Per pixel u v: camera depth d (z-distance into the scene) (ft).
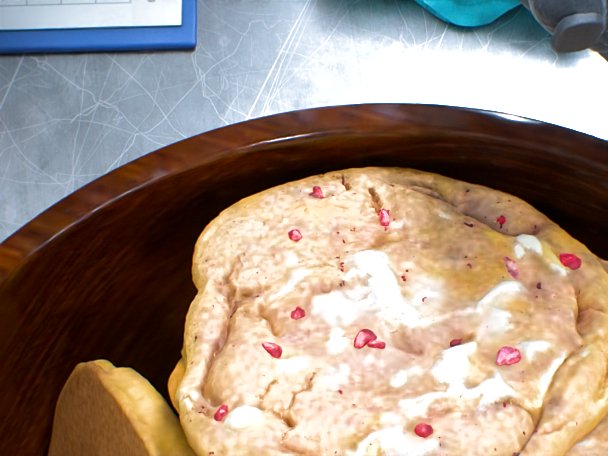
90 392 1.269
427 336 1.126
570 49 0.871
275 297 1.154
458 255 1.177
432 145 1.239
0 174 1.747
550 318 1.134
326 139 1.220
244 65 1.783
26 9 1.795
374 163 1.282
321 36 1.793
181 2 1.793
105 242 1.257
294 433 1.074
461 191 1.232
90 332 1.373
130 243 1.288
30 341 1.304
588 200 1.272
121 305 1.374
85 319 1.351
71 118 1.767
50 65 1.790
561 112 1.754
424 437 1.064
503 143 1.212
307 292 1.148
